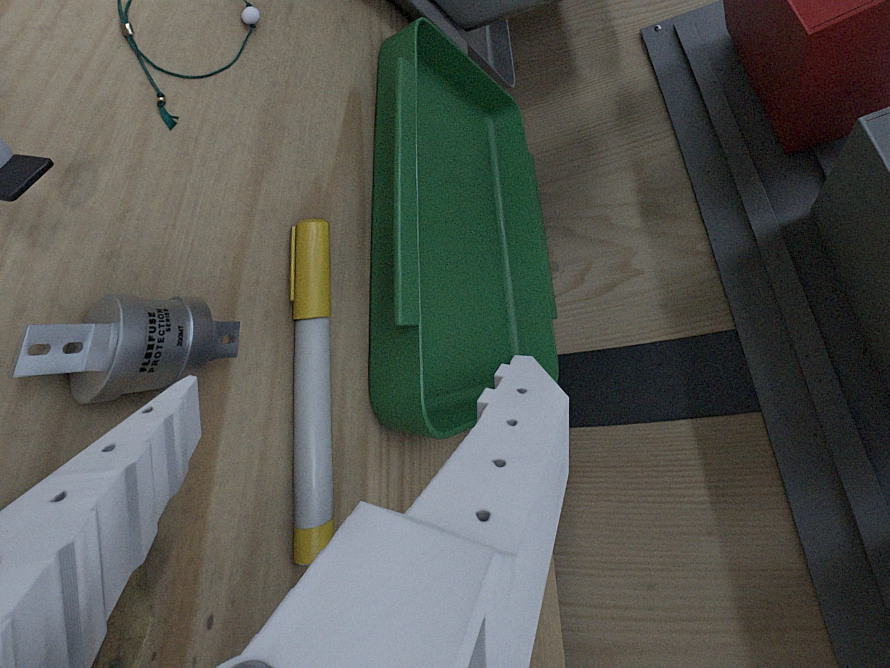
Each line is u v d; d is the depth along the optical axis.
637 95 0.486
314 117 0.247
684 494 0.291
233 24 0.215
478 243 0.356
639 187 0.434
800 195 0.356
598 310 0.391
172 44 0.180
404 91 0.271
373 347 0.213
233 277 0.169
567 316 0.401
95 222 0.132
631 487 0.308
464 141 0.399
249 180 0.194
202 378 0.143
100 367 0.102
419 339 0.202
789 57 0.263
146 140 0.157
